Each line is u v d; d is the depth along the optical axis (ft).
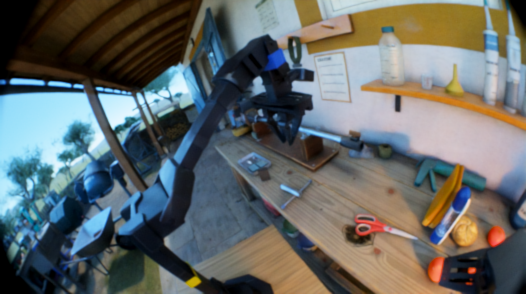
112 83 5.757
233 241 4.615
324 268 2.488
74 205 4.479
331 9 1.898
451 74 1.008
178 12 5.503
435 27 0.867
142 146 16.168
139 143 15.805
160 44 7.341
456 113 1.149
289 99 0.932
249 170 2.745
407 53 1.363
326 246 1.378
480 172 1.014
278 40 3.017
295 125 1.119
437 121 1.430
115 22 2.802
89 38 2.292
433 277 0.650
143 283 3.427
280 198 2.111
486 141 0.860
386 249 1.126
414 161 1.874
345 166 2.283
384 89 1.488
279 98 0.993
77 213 4.489
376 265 1.046
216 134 14.412
